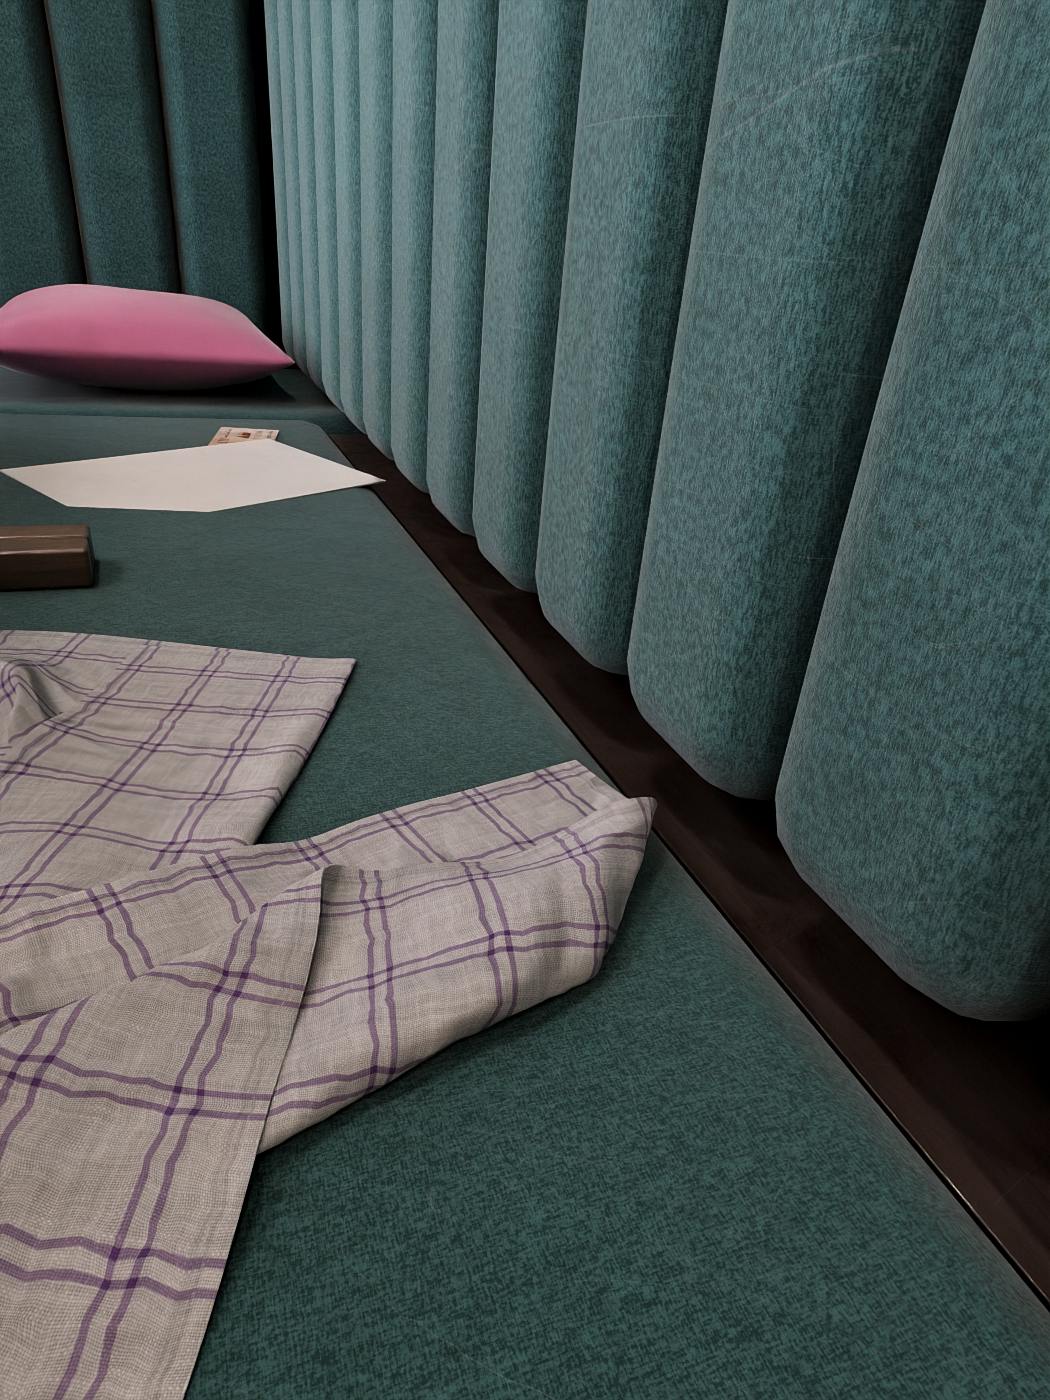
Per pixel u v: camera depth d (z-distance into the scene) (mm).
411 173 734
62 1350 207
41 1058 250
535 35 490
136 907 316
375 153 835
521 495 590
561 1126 270
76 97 1343
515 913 315
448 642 582
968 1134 310
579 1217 246
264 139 1561
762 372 334
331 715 483
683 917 359
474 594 734
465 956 303
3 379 1254
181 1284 220
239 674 513
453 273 657
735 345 347
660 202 402
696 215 373
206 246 1479
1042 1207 289
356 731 470
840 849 319
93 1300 214
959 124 253
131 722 456
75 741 425
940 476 262
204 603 607
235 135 1426
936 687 271
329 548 731
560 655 638
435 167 670
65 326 1130
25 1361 204
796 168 307
